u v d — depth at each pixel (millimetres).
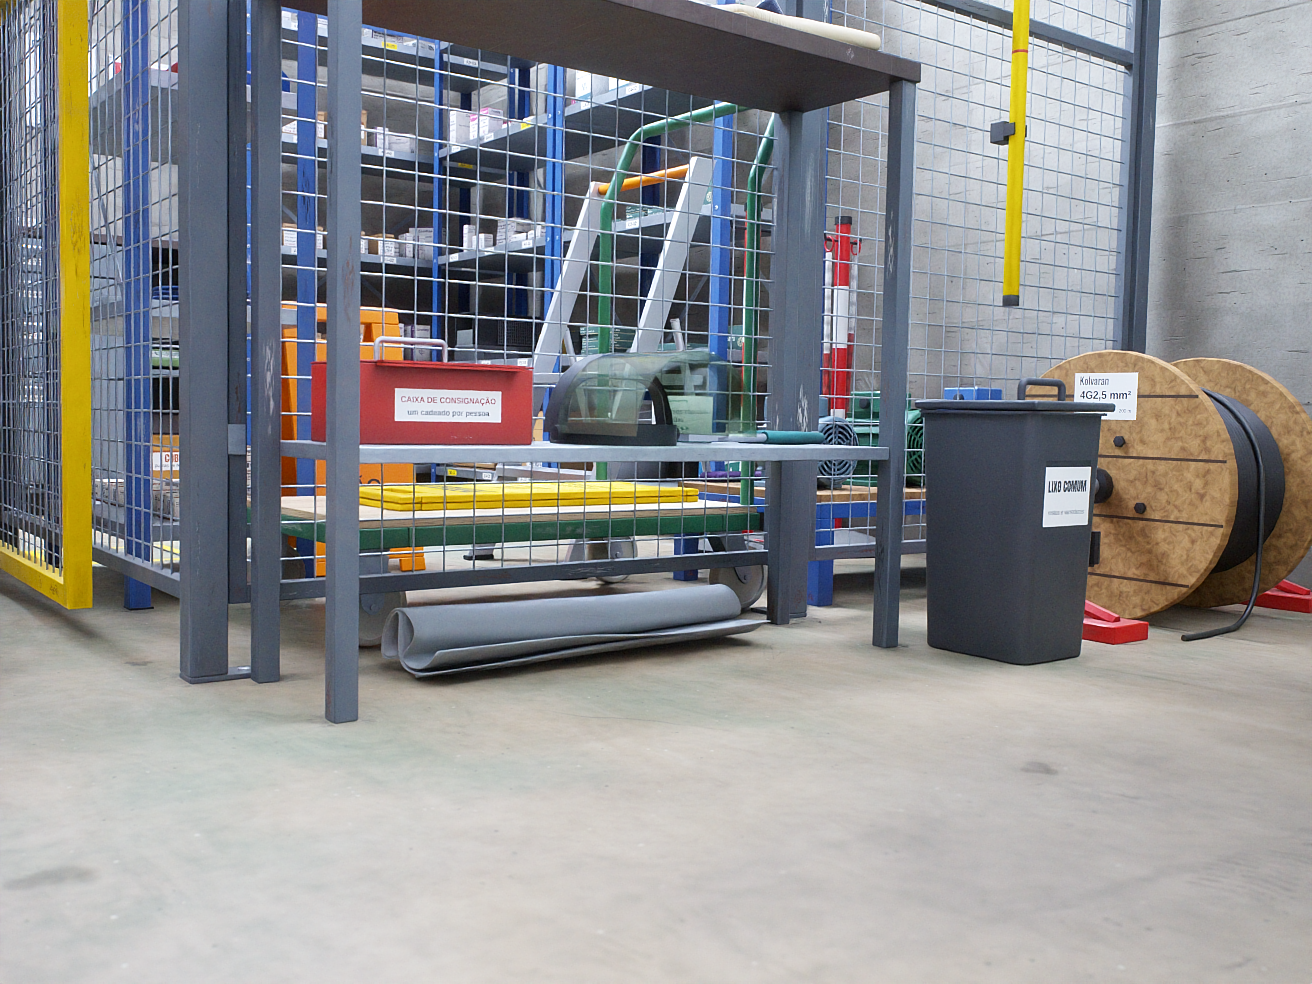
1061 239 3119
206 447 1631
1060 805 1194
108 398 2038
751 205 2289
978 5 2496
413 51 4787
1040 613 1880
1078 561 1926
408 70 5012
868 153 3632
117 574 2690
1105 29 2765
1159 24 2850
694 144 4272
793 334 2182
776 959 842
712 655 1910
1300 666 1916
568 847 1051
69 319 1887
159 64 1769
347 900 928
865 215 3646
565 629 1825
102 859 1002
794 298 2178
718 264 3437
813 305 2261
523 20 1688
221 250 1627
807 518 2284
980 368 3327
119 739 1363
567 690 1648
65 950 834
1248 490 2280
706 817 1137
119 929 869
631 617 1904
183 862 999
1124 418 2278
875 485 2717
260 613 1646
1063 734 1467
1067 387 2373
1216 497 2142
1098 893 972
